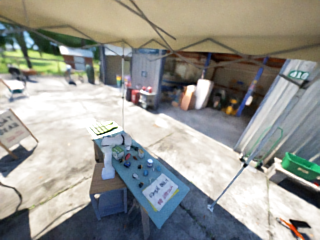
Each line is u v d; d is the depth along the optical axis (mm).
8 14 1207
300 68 2102
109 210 1468
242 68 9763
